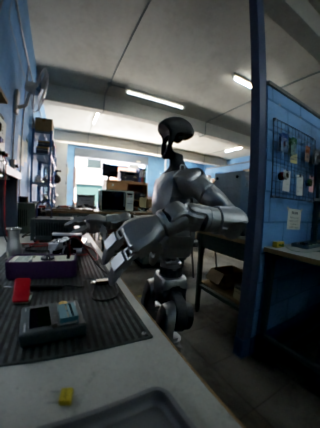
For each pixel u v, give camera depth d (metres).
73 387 0.213
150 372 0.249
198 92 3.481
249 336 1.423
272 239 1.433
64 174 6.328
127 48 2.430
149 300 0.866
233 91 3.338
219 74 2.897
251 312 1.404
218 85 3.201
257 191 1.328
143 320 0.373
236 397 1.072
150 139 6.489
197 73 2.922
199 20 1.938
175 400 0.192
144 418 0.182
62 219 0.970
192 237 0.726
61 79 3.104
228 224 0.497
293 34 1.635
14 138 1.918
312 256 1.116
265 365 1.323
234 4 1.691
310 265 1.768
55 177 4.708
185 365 0.265
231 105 3.858
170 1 1.723
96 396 0.205
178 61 2.668
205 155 8.148
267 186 1.362
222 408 0.199
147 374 0.246
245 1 1.638
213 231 0.508
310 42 1.683
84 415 0.166
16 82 1.758
